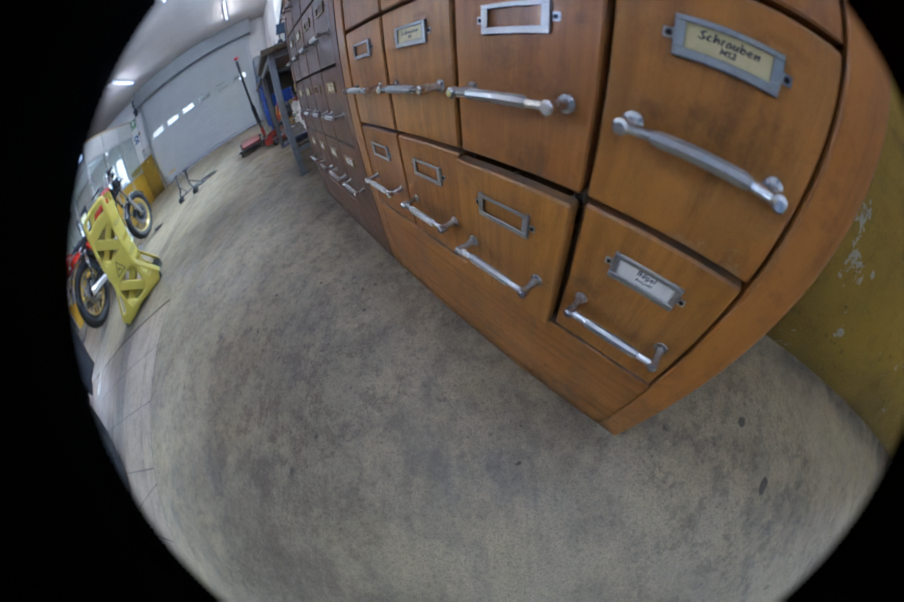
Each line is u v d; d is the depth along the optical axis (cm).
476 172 29.1
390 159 45.2
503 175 27.0
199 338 51.8
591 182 21.6
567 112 18.8
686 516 28.8
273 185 129.2
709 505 28.8
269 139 201.5
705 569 17.1
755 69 7.6
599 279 27.0
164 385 33.8
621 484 36.9
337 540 26.1
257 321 60.4
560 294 36.6
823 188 7.5
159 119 175.5
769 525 17.3
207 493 19.1
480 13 17.4
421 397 50.6
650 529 28.9
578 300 29.7
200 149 344.1
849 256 25.7
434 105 29.1
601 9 11.9
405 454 41.9
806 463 23.6
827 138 6.1
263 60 81.9
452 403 50.1
